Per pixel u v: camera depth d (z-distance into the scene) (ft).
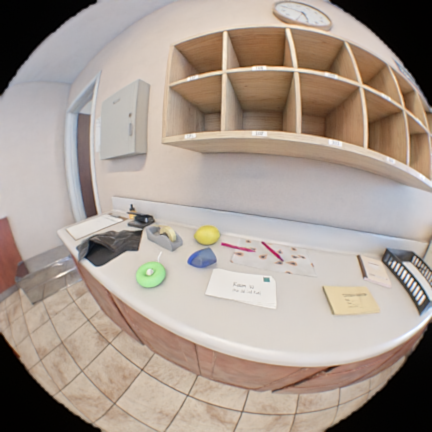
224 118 0.846
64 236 1.469
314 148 0.798
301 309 0.755
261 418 0.698
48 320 1.627
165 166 2.064
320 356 0.407
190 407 1.023
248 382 1.037
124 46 1.493
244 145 1.108
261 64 0.958
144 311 0.772
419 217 0.687
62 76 1.799
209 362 0.964
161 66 1.513
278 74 0.640
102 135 2.052
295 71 0.555
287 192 1.558
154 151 2.055
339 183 1.271
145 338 1.556
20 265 1.822
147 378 1.473
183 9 0.850
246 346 0.565
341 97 0.626
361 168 1.008
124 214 2.556
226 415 0.867
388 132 0.514
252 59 0.901
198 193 2.000
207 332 0.654
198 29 1.075
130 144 1.846
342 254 1.333
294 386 0.771
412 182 0.502
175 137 1.004
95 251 1.275
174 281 1.049
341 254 1.336
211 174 1.843
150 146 2.054
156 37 1.280
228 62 0.718
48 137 2.731
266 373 0.778
